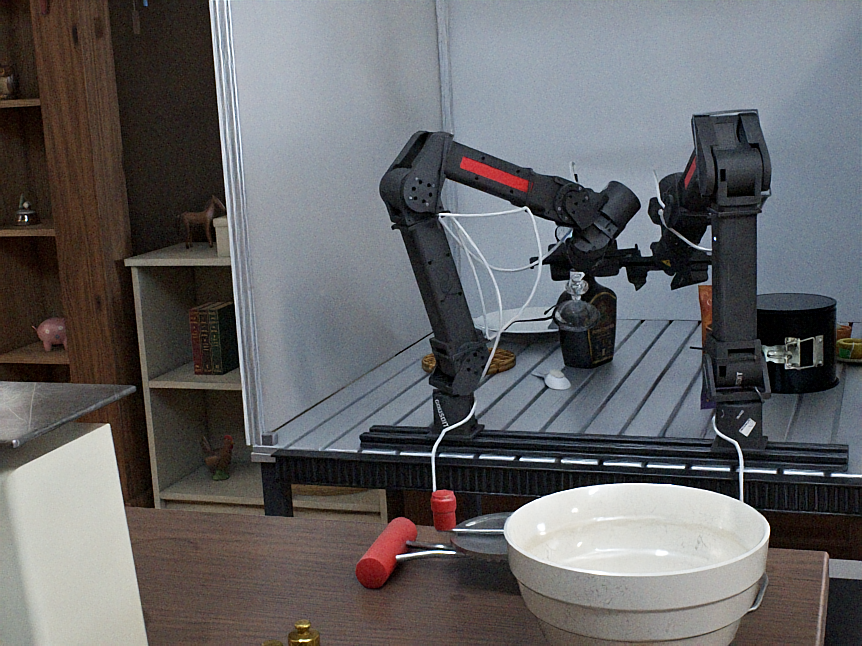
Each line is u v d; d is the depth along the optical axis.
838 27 2.529
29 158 4.018
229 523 1.162
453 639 0.900
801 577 0.973
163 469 3.755
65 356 3.822
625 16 2.659
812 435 1.874
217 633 0.931
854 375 2.203
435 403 1.887
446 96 2.798
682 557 0.878
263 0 2.010
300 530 1.134
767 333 2.105
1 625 0.771
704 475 1.732
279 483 1.991
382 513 3.517
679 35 2.631
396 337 2.567
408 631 0.917
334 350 2.282
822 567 0.990
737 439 1.743
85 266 3.594
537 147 2.773
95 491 0.823
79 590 0.800
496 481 1.827
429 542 1.088
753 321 1.736
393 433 1.931
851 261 2.606
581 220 1.909
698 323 3.001
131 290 3.704
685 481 1.736
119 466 3.689
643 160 2.704
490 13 2.750
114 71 3.611
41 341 4.072
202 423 3.971
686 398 2.117
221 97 1.884
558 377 2.221
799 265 2.641
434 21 2.757
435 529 1.118
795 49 2.563
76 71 3.483
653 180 2.705
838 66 2.542
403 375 2.385
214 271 3.889
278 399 2.075
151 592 1.014
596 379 2.275
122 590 0.844
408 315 2.630
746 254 1.716
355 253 2.366
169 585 1.026
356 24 2.358
